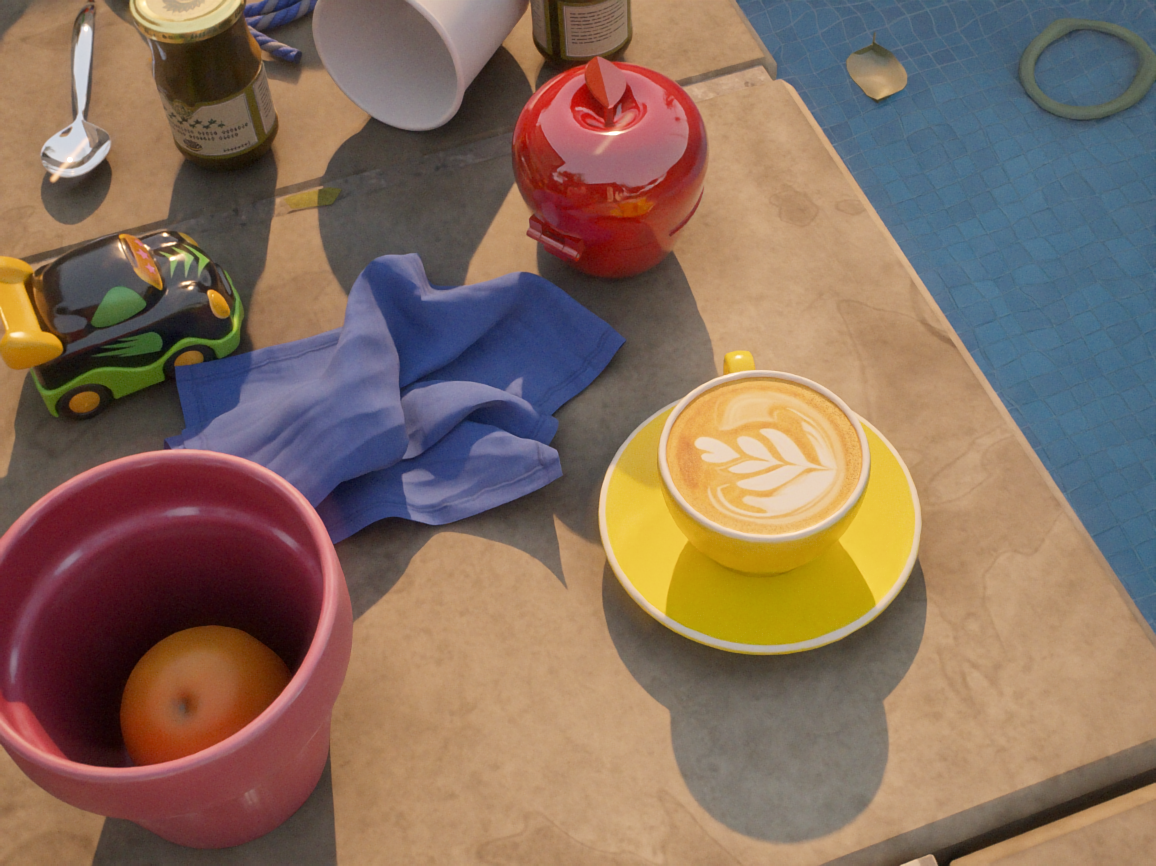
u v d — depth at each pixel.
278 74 0.947
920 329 0.808
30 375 0.808
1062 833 0.644
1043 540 0.728
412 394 0.778
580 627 0.708
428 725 0.681
